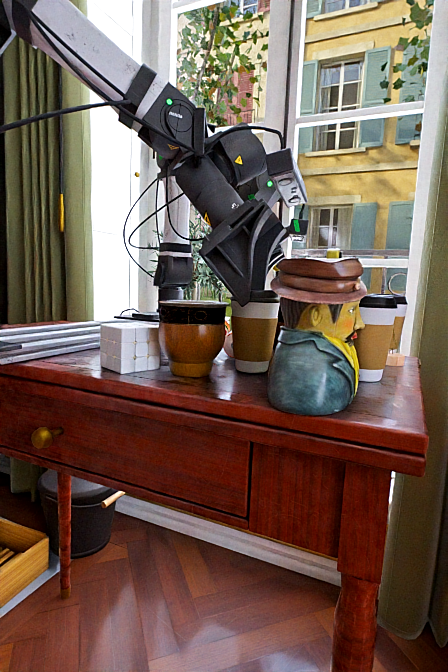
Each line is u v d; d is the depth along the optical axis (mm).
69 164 1283
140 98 473
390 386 480
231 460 426
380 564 367
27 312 1412
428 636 1019
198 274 1325
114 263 1500
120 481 497
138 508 1481
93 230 1392
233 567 1237
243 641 982
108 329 498
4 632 978
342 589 396
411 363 644
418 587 964
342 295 363
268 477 411
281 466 403
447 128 863
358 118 1335
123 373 484
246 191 673
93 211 1382
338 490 382
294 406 356
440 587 980
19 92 1360
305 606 1098
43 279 1364
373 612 389
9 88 1342
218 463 433
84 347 630
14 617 1022
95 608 1060
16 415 562
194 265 1379
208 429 405
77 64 464
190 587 1148
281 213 1429
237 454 423
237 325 509
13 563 1074
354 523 373
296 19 1367
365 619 383
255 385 457
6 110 1350
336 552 388
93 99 1334
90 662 911
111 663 911
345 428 348
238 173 540
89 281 1347
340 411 375
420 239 1277
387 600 1004
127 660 919
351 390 386
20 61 1299
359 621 383
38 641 958
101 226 1419
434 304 891
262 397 410
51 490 1200
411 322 1311
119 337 480
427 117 1236
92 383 464
